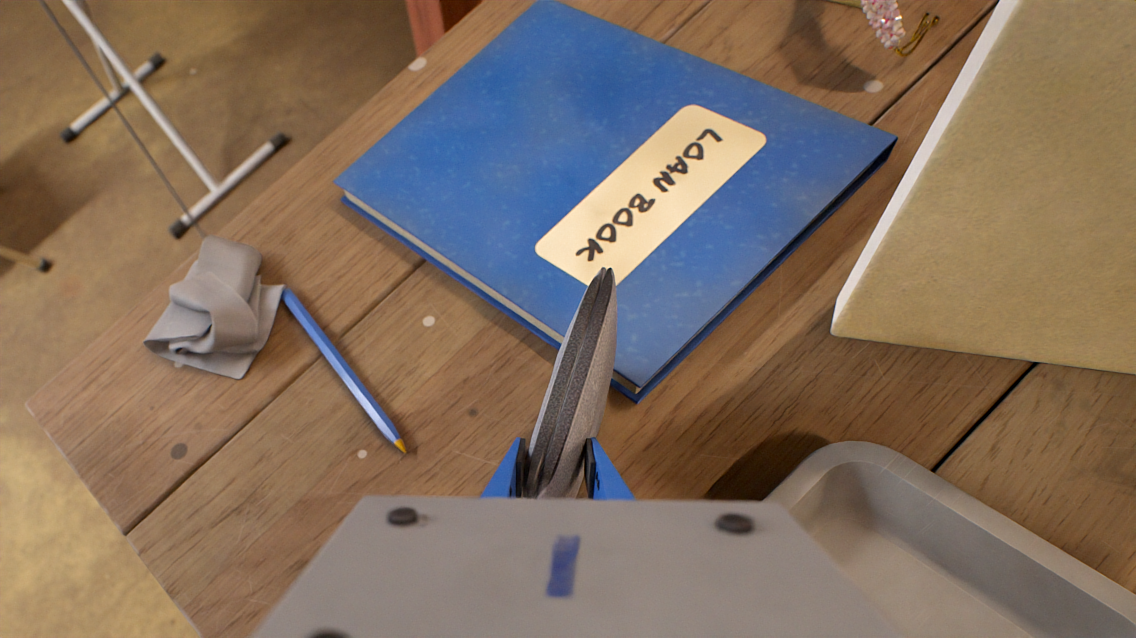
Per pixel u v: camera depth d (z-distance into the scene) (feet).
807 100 1.166
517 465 0.709
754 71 1.217
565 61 1.266
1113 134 0.639
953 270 0.831
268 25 5.902
